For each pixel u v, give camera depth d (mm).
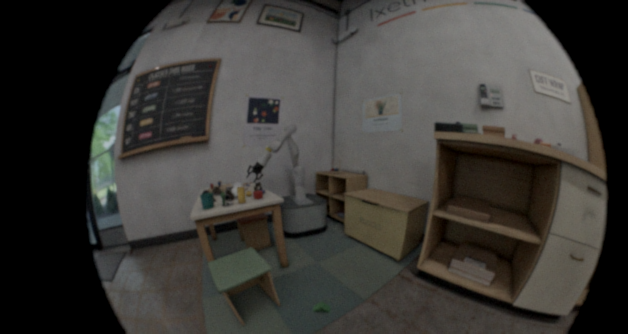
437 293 771
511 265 677
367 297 802
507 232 501
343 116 1930
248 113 1352
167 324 241
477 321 480
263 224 1204
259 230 1182
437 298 732
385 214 1153
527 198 641
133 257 434
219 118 1160
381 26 1194
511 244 745
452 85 931
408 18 931
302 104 1732
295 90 1623
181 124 879
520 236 441
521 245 610
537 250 354
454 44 760
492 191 866
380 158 1623
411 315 648
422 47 988
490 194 881
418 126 1256
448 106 1013
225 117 1200
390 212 1118
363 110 1676
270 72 1359
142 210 668
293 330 555
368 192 1501
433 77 1028
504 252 789
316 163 2046
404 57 1157
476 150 717
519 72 437
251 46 1085
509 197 761
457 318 551
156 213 813
